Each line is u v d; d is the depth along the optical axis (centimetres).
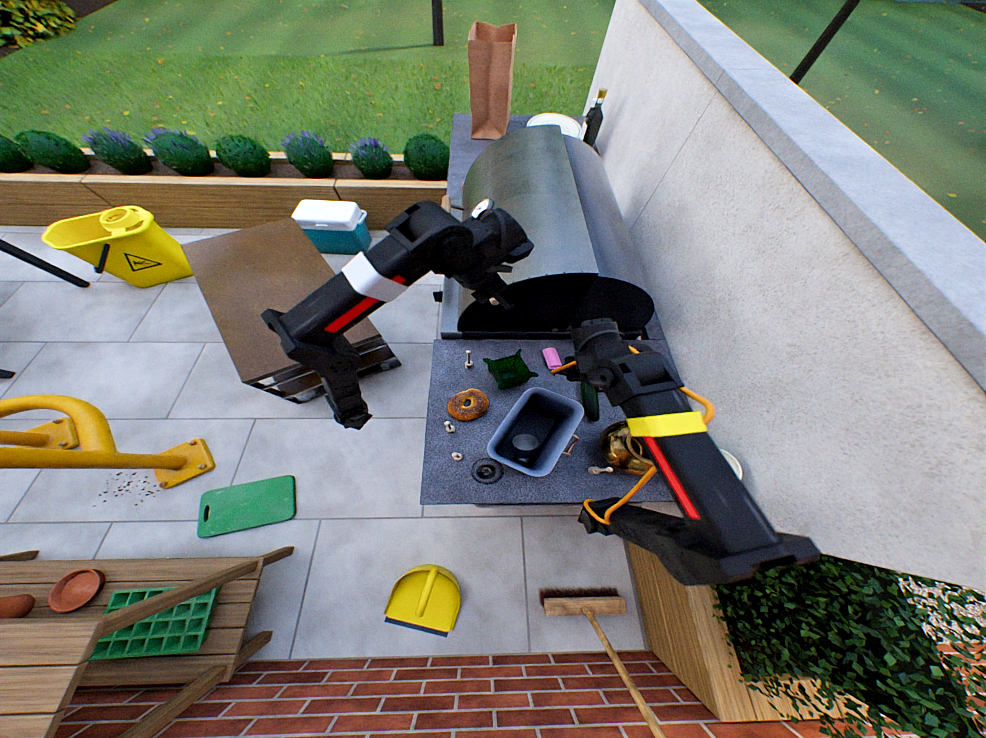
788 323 54.3
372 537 137.6
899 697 61.7
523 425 75.1
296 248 166.4
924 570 37.8
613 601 119.5
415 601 126.5
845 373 45.9
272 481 145.5
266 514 138.7
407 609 125.2
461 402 75.5
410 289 210.2
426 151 193.7
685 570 29.8
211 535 134.2
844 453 46.0
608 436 66.2
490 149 93.5
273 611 124.1
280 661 116.4
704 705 92.5
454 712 90.7
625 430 65.7
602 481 69.4
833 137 52.6
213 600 105.1
